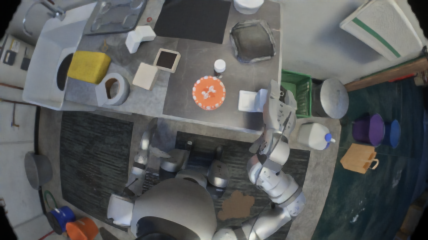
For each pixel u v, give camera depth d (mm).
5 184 584
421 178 1428
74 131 1460
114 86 591
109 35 597
